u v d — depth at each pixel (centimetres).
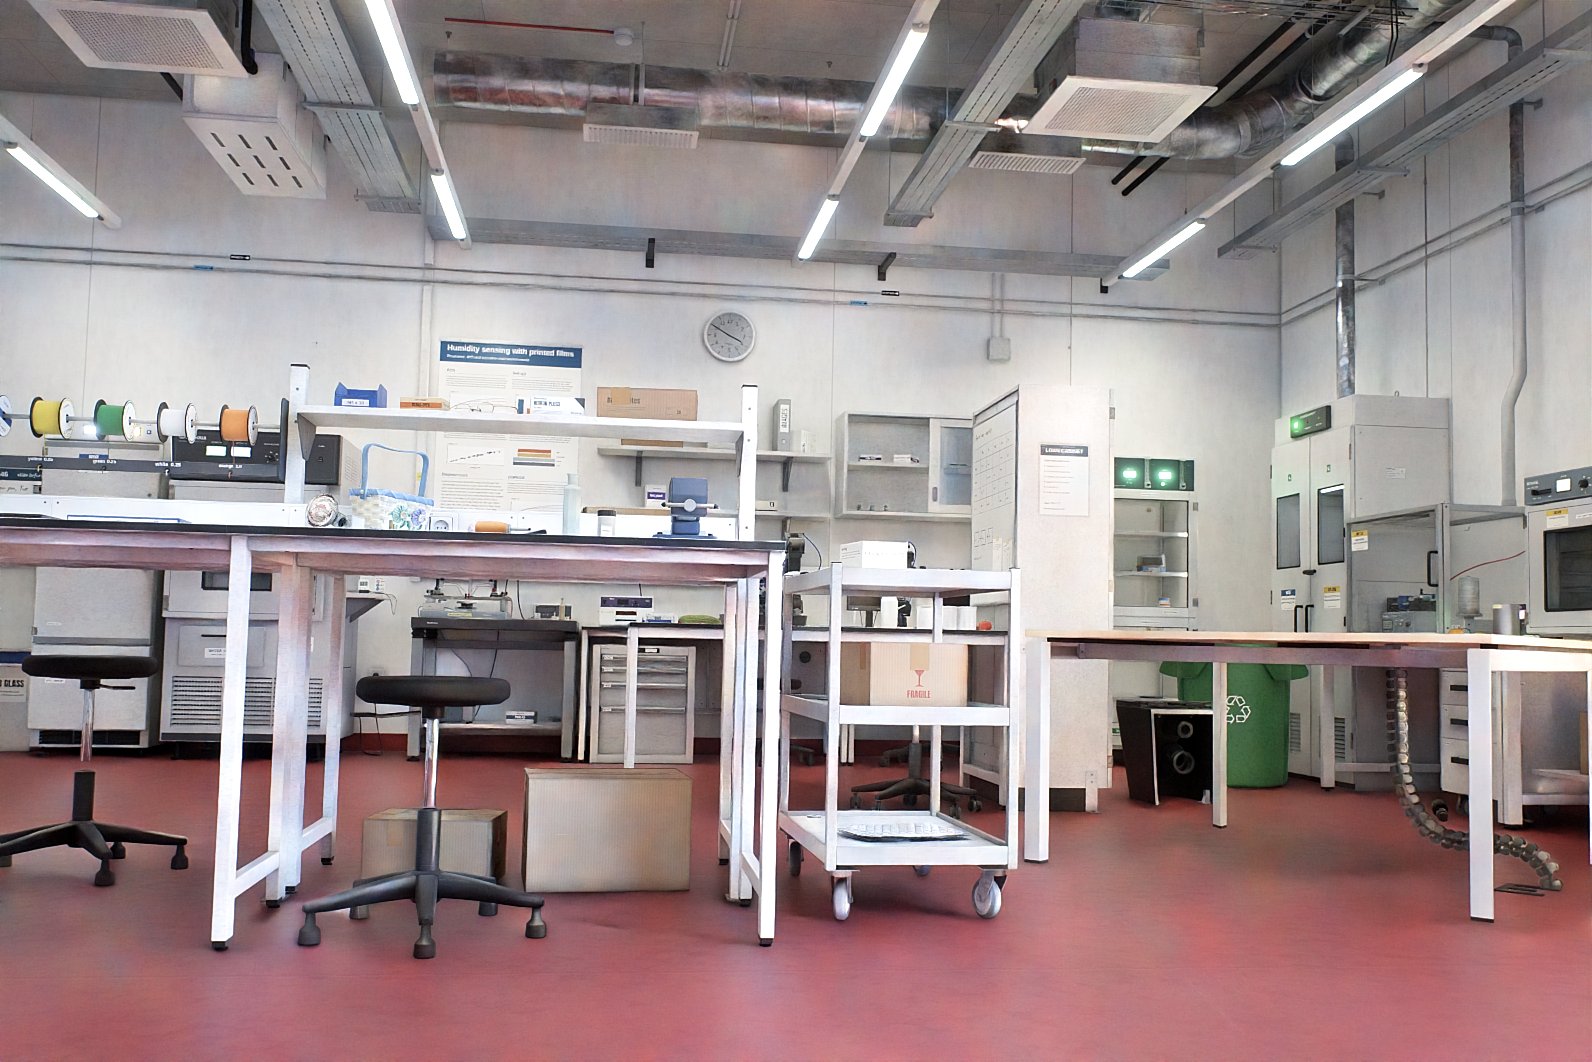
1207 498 928.4
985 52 760.8
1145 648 465.9
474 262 875.1
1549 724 589.0
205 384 848.9
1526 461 685.7
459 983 281.1
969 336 914.3
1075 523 613.8
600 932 333.3
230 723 307.8
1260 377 939.0
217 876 305.4
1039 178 927.8
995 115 687.3
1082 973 301.5
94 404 839.7
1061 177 929.9
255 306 855.8
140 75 817.2
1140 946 330.6
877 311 907.2
